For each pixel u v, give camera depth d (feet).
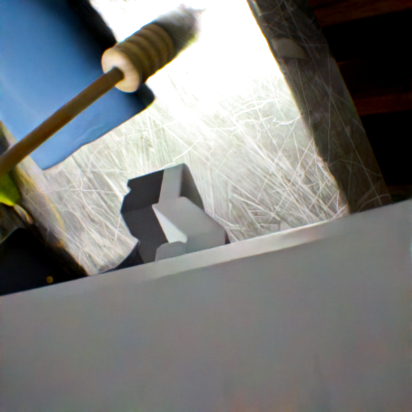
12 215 1.644
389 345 0.233
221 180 0.961
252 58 0.753
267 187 0.904
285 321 0.263
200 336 0.273
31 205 1.508
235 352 0.258
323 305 0.263
